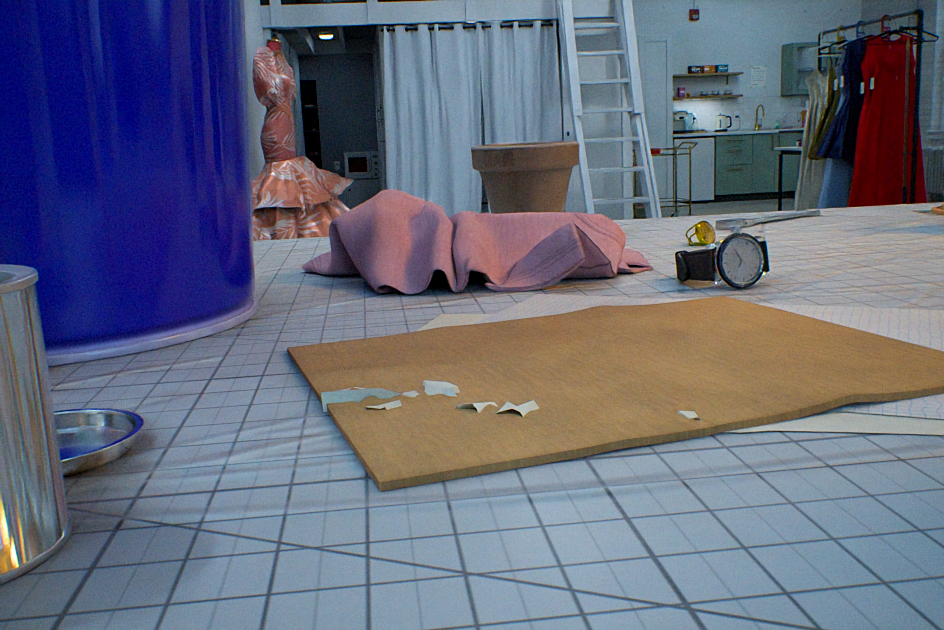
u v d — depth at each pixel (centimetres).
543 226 73.2
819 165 743.2
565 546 25.5
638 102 852.8
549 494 29.1
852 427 33.9
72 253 48.9
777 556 24.3
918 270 67.2
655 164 1186.8
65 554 26.4
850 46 665.6
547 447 32.4
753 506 27.5
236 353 50.6
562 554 25.0
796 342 45.5
